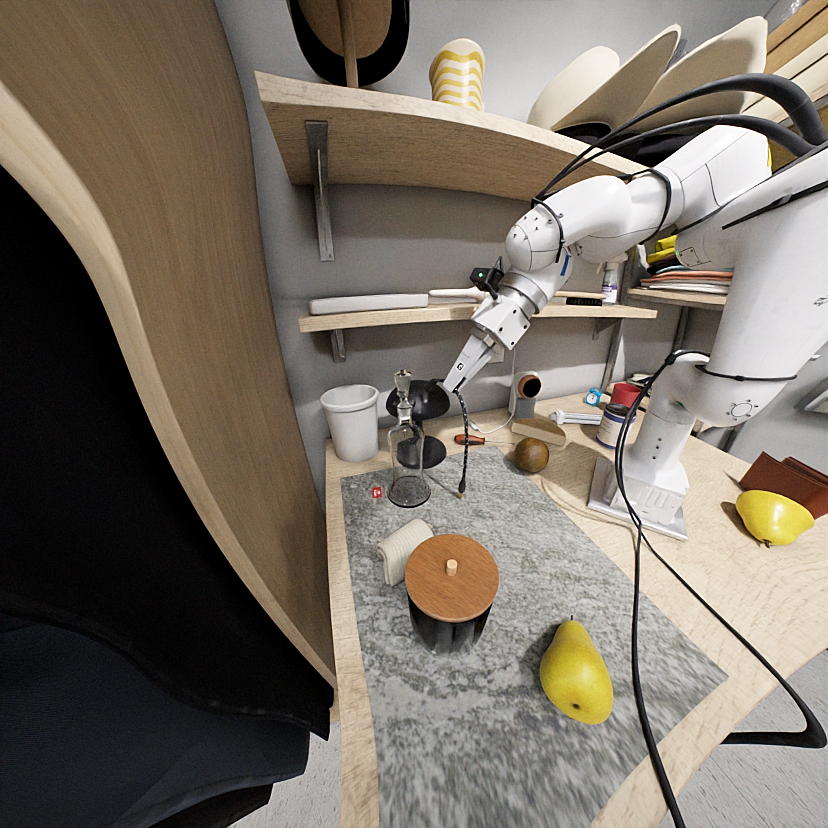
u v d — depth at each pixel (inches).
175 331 7.01
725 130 8.44
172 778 7.55
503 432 27.39
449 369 28.65
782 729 24.57
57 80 4.37
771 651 8.96
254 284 16.10
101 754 6.12
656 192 9.56
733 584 10.92
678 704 7.68
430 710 8.03
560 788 6.43
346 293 22.49
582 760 6.77
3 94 3.78
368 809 6.25
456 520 17.19
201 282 8.82
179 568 7.36
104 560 5.08
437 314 18.95
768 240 7.20
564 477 20.48
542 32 17.30
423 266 23.43
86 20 5.32
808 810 21.99
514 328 14.76
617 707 7.62
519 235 11.84
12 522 4.01
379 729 7.52
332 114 9.72
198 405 8.06
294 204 18.33
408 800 6.30
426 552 10.16
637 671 8.30
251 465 12.04
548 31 17.40
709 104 14.84
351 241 20.83
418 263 23.19
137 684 6.54
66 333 4.78
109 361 5.88
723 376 9.02
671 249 24.88
